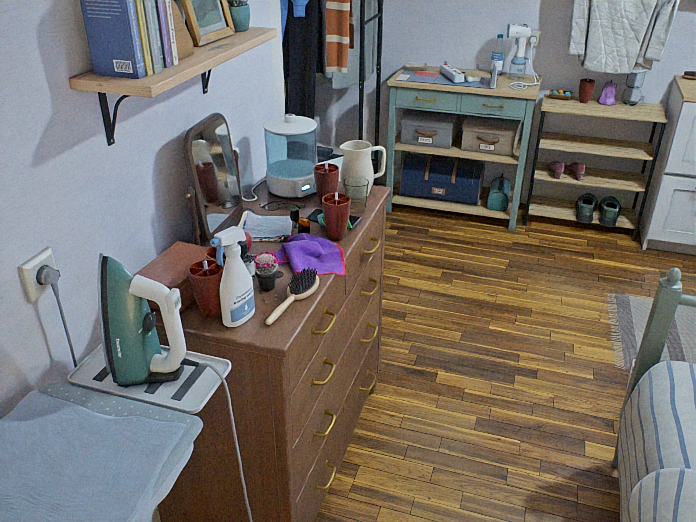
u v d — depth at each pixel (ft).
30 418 3.917
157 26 4.305
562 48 11.721
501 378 8.619
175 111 5.486
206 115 5.992
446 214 12.851
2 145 3.794
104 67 4.242
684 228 11.202
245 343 4.643
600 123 12.148
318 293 5.190
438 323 9.681
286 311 4.971
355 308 6.524
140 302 4.032
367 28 12.024
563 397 8.309
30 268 4.102
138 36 4.127
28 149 3.990
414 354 9.046
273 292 5.198
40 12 3.907
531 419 7.964
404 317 9.810
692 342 9.293
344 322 6.193
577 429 7.823
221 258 4.477
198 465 5.597
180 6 5.308
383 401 8.222
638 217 11.723
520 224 12.498
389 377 8.621
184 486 5.814
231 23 5.382
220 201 5.816
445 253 11.505
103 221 4.801
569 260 11.321
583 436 7.725
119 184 4.913
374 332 7.095
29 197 4.061
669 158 10.701
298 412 5.244
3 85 3.732
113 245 4.963
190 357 4.495
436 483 7.108
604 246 11.765
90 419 3.911
